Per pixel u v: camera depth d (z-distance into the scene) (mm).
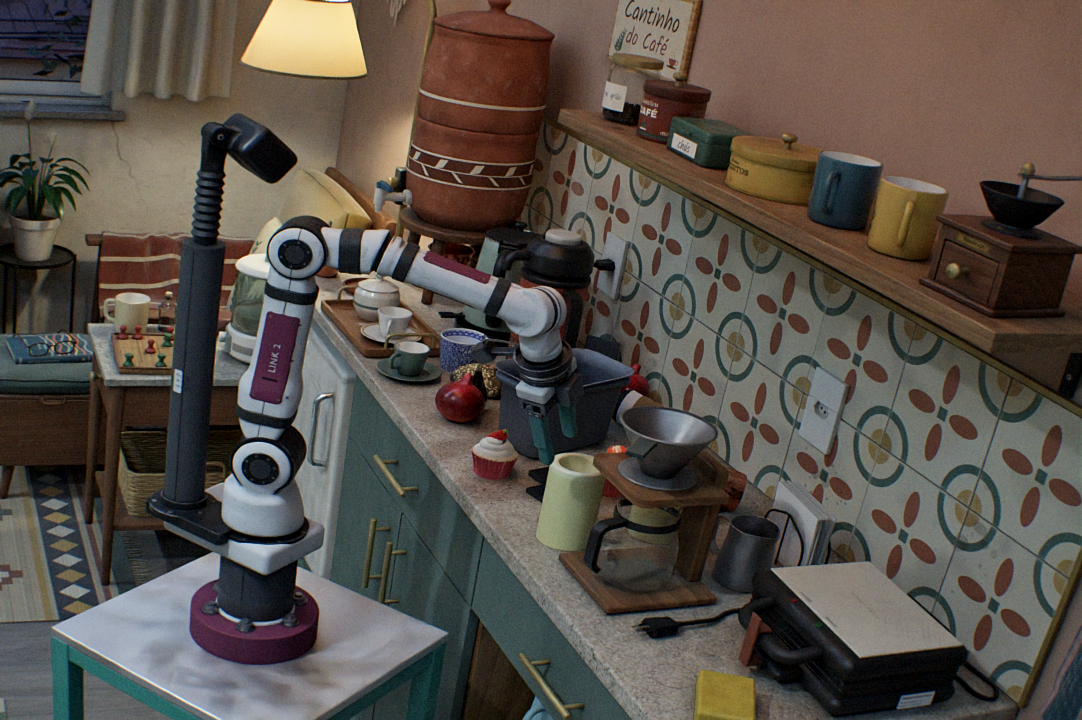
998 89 1687
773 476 2135
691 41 2342
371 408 2435
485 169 2694
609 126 2152
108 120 3886
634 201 2525
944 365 1779
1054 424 1599
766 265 2149
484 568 1983
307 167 4198
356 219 3521
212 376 1696
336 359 2614
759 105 2175
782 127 2119
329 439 2631
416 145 2741
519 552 1856
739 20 2220
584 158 2703
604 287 2613
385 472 2263
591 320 2682
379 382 2366
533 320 1609
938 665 1576
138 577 3185
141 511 3138
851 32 1956
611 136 2087
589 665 1653
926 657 1568
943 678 1604
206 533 1708
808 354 2052
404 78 3670
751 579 1830
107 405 2997
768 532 1869
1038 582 1619
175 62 3816
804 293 2060
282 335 1636
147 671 1693
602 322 2641
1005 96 1677
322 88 4108
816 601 1650
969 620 1730
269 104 4064
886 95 1890
